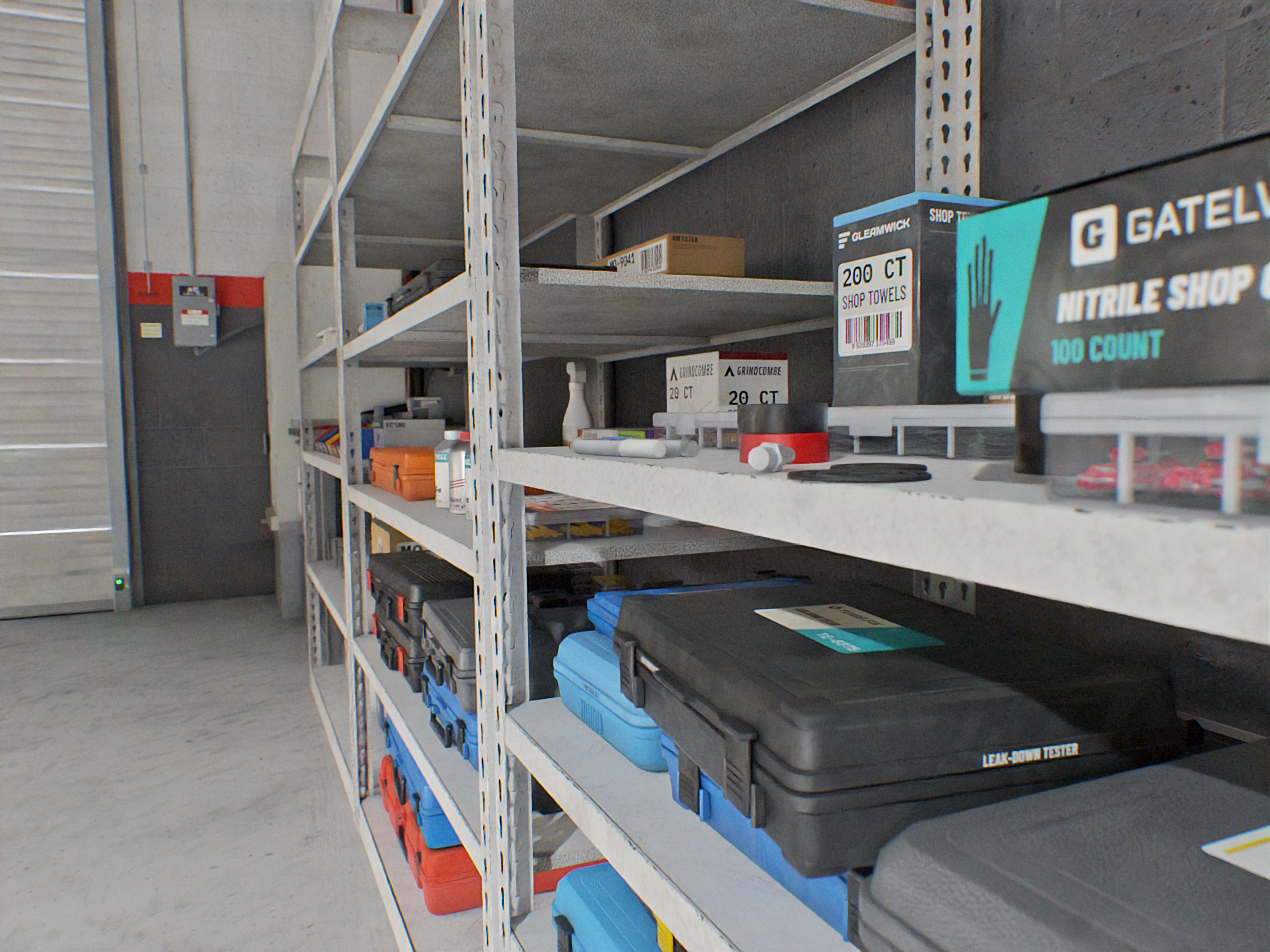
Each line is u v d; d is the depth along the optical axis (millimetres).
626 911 841
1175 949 281
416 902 1700
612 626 890
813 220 1602
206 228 4899
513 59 960
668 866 631
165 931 1754
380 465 1848
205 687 3358
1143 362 293
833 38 1241
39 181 4548
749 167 1786
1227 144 268
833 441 726
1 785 2475
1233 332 267
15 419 4544
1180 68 988
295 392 4436
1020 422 478
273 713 3048
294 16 5010
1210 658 984
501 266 999
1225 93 945
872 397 971
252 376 5025
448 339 1576
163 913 1819
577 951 846
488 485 972
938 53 1169
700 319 1440
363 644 2071
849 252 993
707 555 2005
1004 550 333
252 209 4980
